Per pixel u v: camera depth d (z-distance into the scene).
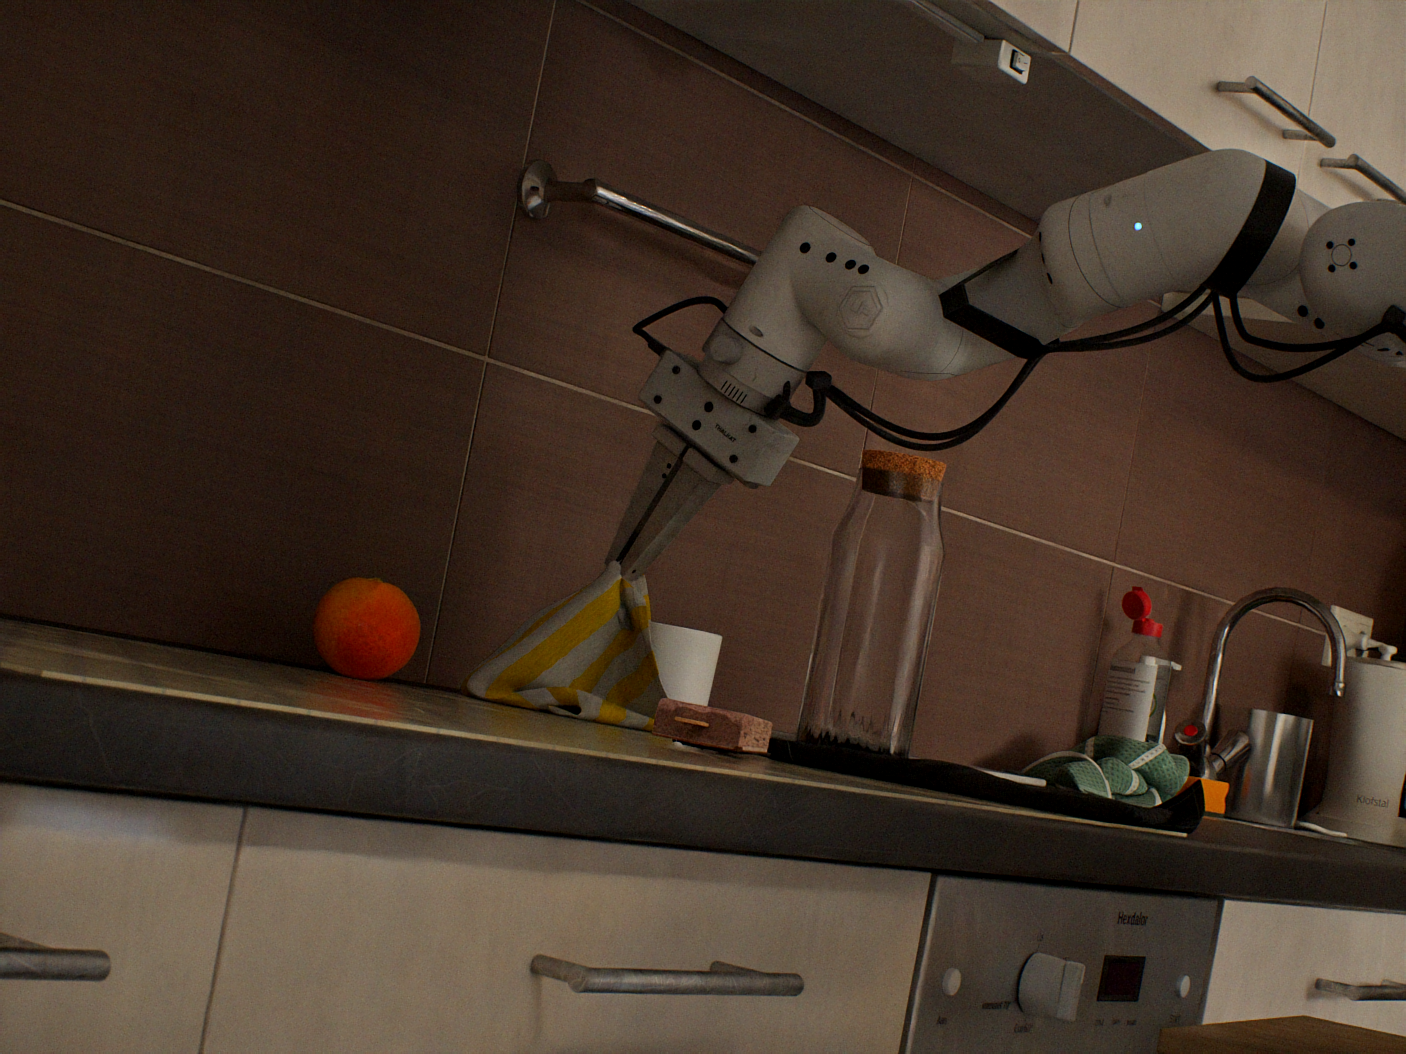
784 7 2.271
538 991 1.368
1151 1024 1.988
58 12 1.839
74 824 1.098
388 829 1.259
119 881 1.122
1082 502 3.170
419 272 2.175
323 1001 1.236
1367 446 3.890
